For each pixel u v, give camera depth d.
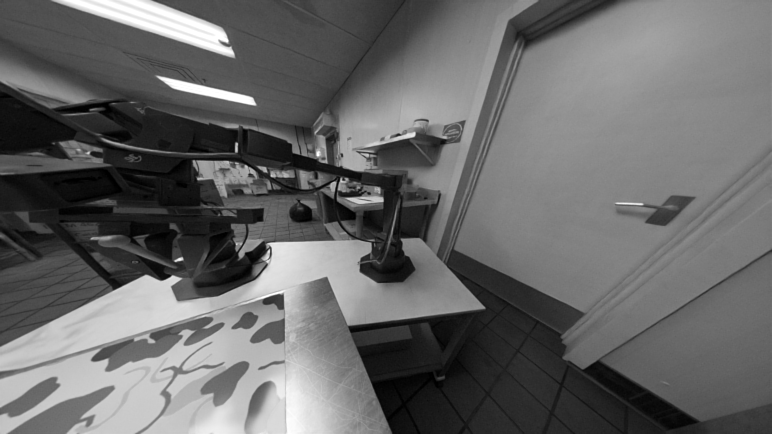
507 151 0.926
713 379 0.476
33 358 0.267
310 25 1.374
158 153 0.119
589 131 0.672
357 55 1.707
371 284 0.480
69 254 1.383
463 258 1.312
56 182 0.081
